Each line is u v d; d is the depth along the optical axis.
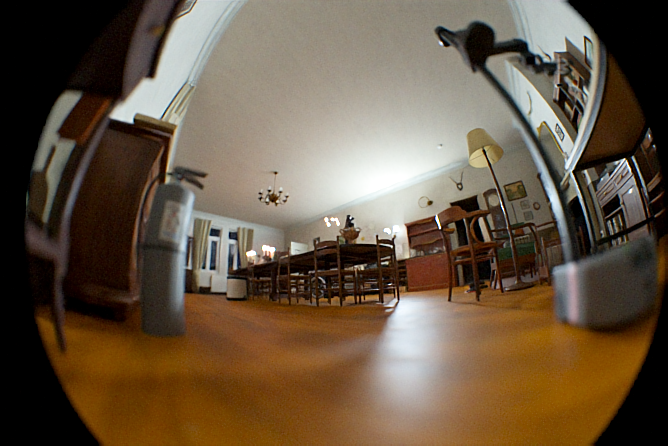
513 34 1.069
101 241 0.386
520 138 3.489
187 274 5.773
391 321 1.006
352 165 5.151
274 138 3.861
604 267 0.139
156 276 0.489
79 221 0.273
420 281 4.851
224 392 0.234
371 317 1.229
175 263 0.572
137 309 0.759
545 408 0.083
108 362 0.125
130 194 0.532
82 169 0.120
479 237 8.228
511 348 0.305
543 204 3.276
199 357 0.368
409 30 1.649
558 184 0.308
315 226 8.693
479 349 0.370
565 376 0.109
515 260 1.339
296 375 0.359
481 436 0.102
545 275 0.961
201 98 2.350
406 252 5.753
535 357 0.215
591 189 1.070
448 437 0.123
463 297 1.656
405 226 5.910
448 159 4.835
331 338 0.717
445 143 4.195
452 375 0.283
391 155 4.760
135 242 0.621
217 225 7.575
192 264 6.388
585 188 1.194
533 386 0.141
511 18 0.789
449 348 0.437
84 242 0.298
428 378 0.296
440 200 5.277
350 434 0.162
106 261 0.399
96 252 0.356
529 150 3.533
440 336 0.571
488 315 0.699
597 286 0.152
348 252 2.841
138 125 0.509
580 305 0.197
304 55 2.087
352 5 1.306
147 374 0.182
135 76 0.172
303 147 4.288
